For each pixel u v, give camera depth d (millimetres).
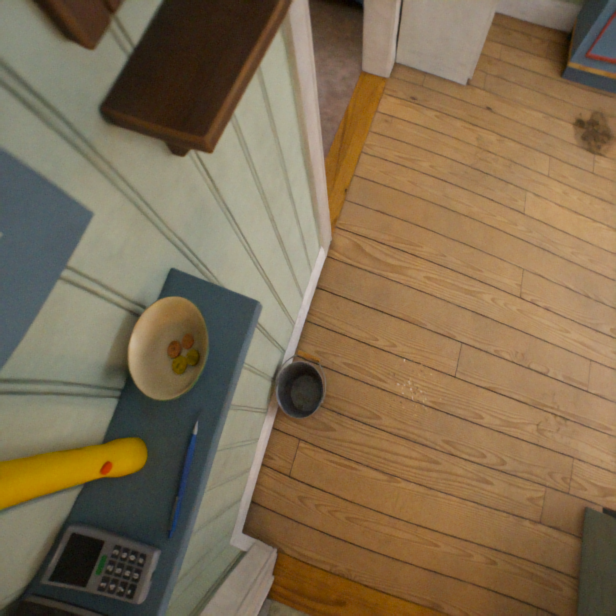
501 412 1321
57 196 196
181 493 363
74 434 340
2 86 225
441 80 1741
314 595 1133
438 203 1539
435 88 1724
